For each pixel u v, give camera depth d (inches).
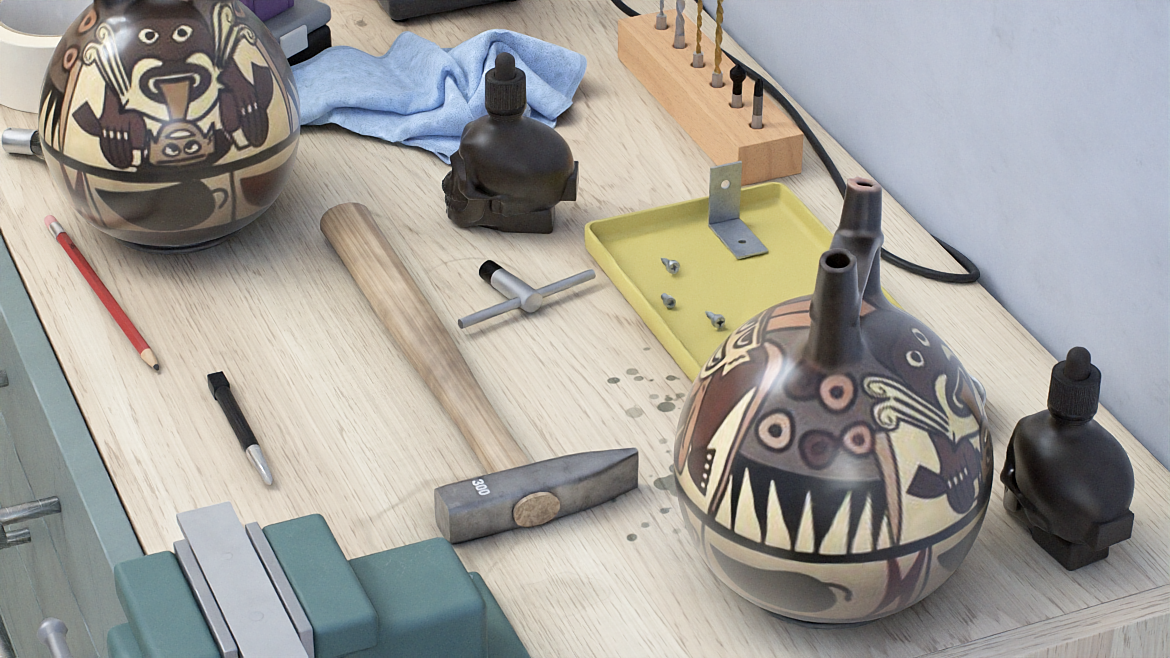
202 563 44.58
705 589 49.17
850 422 45.18
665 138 63.45
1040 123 55.22
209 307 57.12
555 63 64.40
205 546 44.97
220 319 56.73
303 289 57.75
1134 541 50.45
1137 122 51.69
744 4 68.07
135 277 58.12
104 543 50.34
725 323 56.49
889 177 62.39
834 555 45.62
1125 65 51.65
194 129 56.05
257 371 55.09
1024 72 55.39
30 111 64.30
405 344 54.90
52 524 56.73
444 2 68.43
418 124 62.46
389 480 51.94
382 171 62.06
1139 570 49.71
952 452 45.87
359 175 61.90
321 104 63.21
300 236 59.60
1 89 64.35
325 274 58.26
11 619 69.54
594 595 49.00
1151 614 48.63
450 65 63.06
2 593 70.29
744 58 66.93
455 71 63.10
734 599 48.93
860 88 62.81
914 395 45.58
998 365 55.42
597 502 51.16
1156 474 52.25
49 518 57.00
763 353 46.21
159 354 55.59
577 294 57.64
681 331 56.23
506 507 50.19
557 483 50.46
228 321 56.67
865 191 46.29
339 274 58.27
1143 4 50.58
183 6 56.65
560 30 68.17
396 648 44.75
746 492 45.81
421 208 60.65
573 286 57.49
